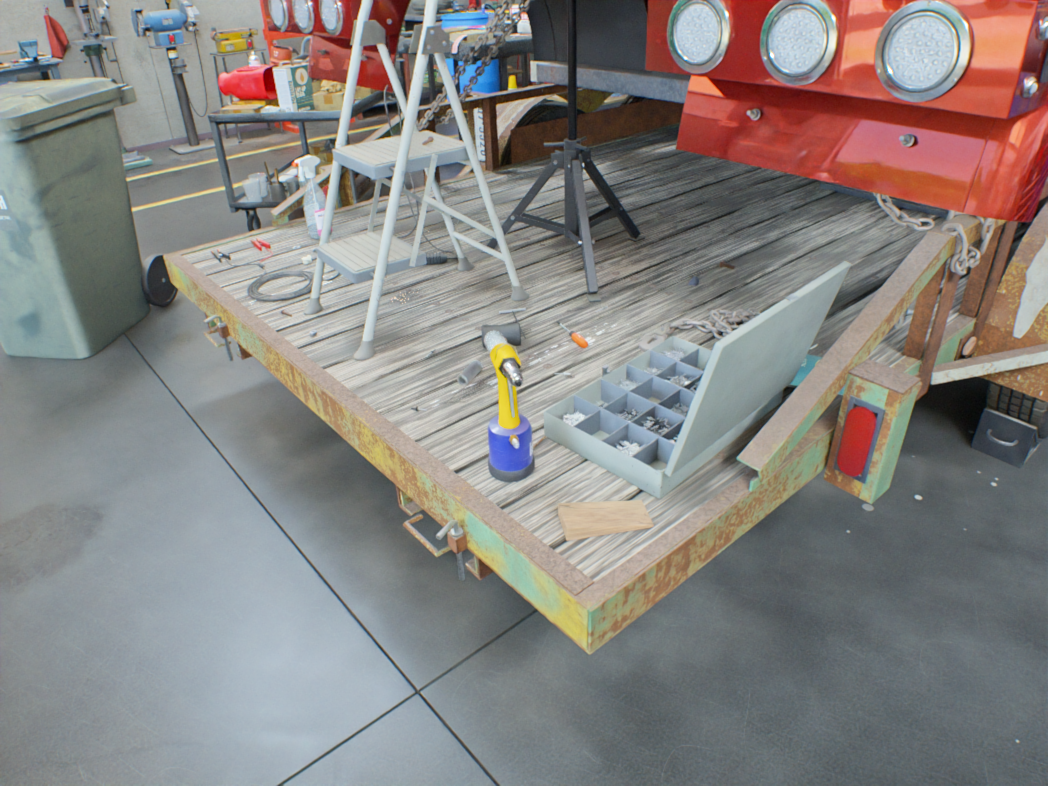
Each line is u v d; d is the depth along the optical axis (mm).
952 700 1500
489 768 1424
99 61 5621
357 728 1509
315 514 2101
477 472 1441
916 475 2145
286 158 5849
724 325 1825
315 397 1782
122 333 3171
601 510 1301
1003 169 1088
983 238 1614
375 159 1770
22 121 2461
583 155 2189
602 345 1871
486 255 2444
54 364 2958
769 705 1517
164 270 3378
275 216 2784
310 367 1817
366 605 1800
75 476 2293
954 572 1809
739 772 1394
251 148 6233
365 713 1539
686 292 2130
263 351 1993
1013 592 1741
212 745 1481
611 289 2167
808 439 1481
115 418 2582
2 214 2641
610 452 1399
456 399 1675
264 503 2150
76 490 2230
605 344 1875
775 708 1510
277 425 2506
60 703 1571
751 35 1191
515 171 3341
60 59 5672
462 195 3046
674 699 1541
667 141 3747
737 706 1519
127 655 1683
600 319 1999
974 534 1921
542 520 1313
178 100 6117
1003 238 1787
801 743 1439
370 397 1696
